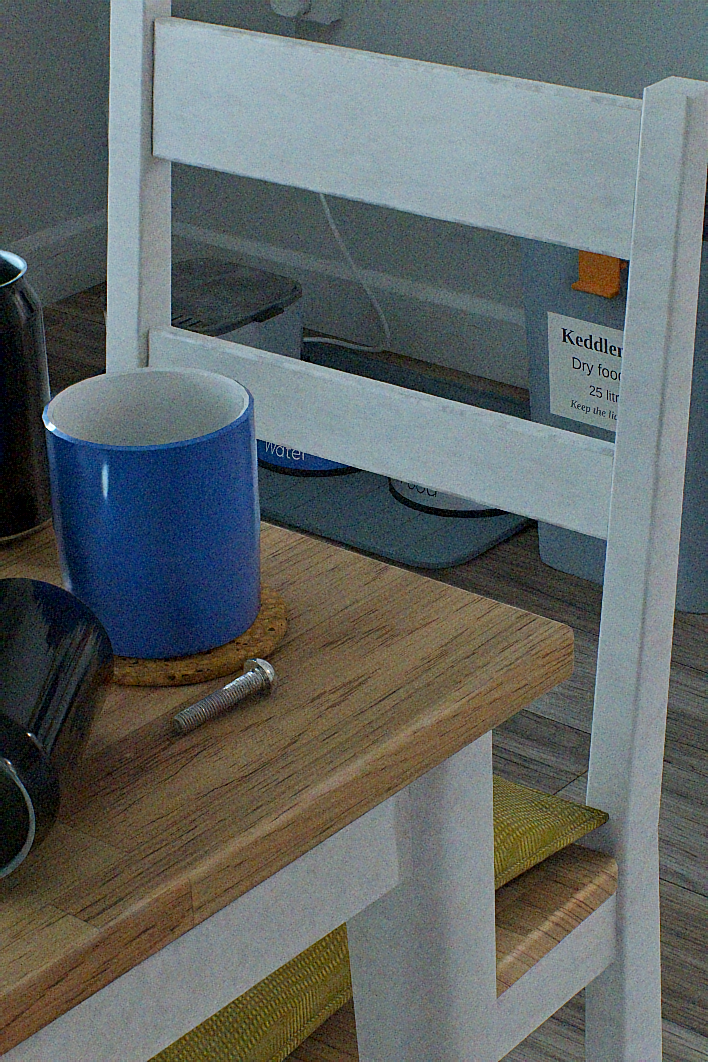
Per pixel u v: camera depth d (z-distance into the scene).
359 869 1.044
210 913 0.925
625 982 1.476
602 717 1.422
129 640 1.030
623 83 2.946
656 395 1.351
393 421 1.470
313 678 1.031
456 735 1.015
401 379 3.213
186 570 1.016
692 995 2.077
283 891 1.008
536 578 2.732
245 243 3.415
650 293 1.338
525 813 1.421
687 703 2.488
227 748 0.985
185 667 1.030
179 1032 0.980
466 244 3.181
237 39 1.472
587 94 1.342
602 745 1.427
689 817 2.310
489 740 1.081
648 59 2.912
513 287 3.157
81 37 3.442
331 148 1.450
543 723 2.465
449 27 3.078
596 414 2.622
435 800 1.062
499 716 1.035
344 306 3.330
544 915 1.390
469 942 1.109
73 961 0.873
